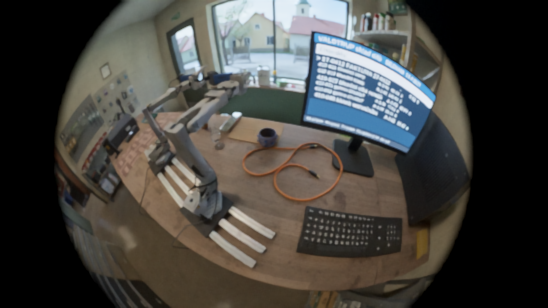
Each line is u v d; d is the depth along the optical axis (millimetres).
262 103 1889
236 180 430
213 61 1699
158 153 442
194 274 764
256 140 547
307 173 436
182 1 653
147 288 428
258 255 275
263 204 372
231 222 337
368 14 319
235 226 330
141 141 623
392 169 410
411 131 249
